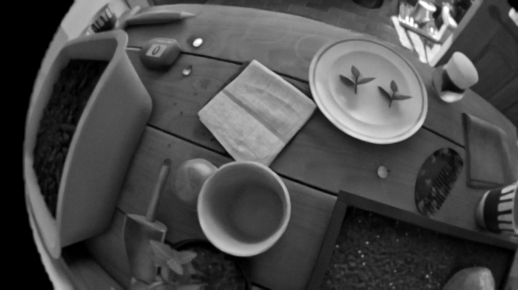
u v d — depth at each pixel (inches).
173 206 10.53
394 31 55.72
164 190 10.73
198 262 7.16
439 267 8.34
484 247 8.47
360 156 11.20
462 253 8.38
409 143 11.40
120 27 13.20
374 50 12.18
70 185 5.93
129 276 9.42
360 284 8.24
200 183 8.88
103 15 10.63
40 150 7.60
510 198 6.95
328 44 12.03
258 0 58.41
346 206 8.49
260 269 9.87
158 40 11.93
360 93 11.72
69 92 8.26
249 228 9.75
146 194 10.65
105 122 7.69
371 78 11.03
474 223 10.22
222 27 13.42
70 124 7.90
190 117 11.72
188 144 11.34
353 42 12.20
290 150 11.27
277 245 10.16
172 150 11.26
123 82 7.97
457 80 9.54
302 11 56.83
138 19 13.19
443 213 10.44
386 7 58.84
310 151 11.26
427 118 11.79
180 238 10.15
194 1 53.01
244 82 11.78
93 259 9.33
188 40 13.21
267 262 9.95
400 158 11.19
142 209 10.45
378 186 10.83
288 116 11.33
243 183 9.47
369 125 10.96
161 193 9.80
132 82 8.76
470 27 16.07
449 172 10.84
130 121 9.76
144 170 10.98
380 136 10.71
